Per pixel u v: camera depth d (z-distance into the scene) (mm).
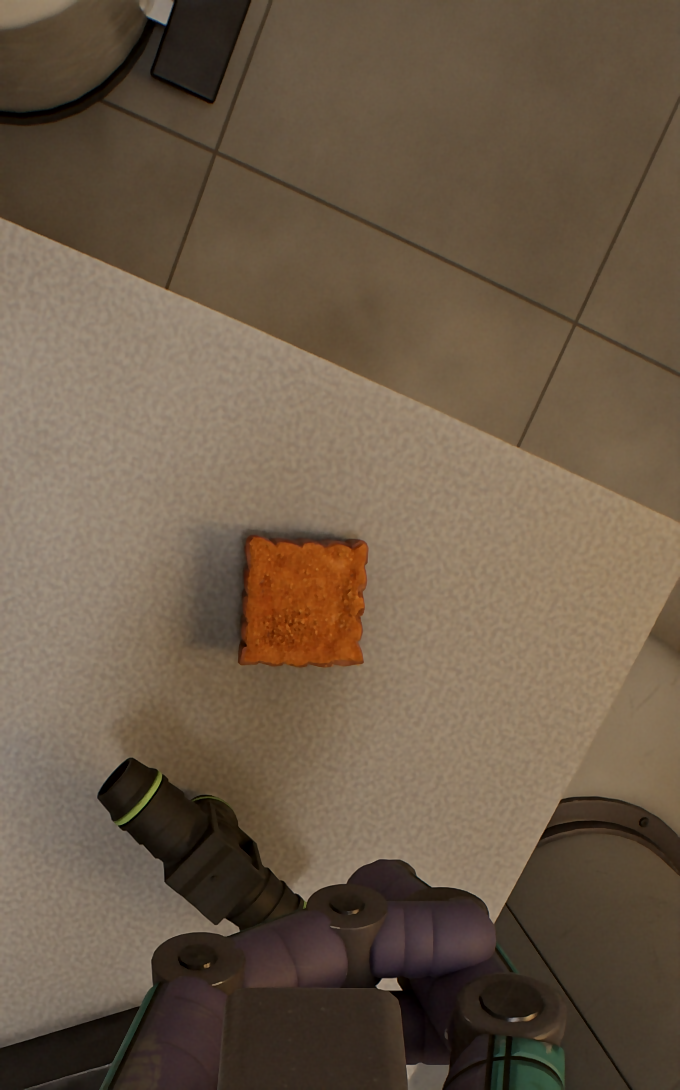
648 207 903
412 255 912
